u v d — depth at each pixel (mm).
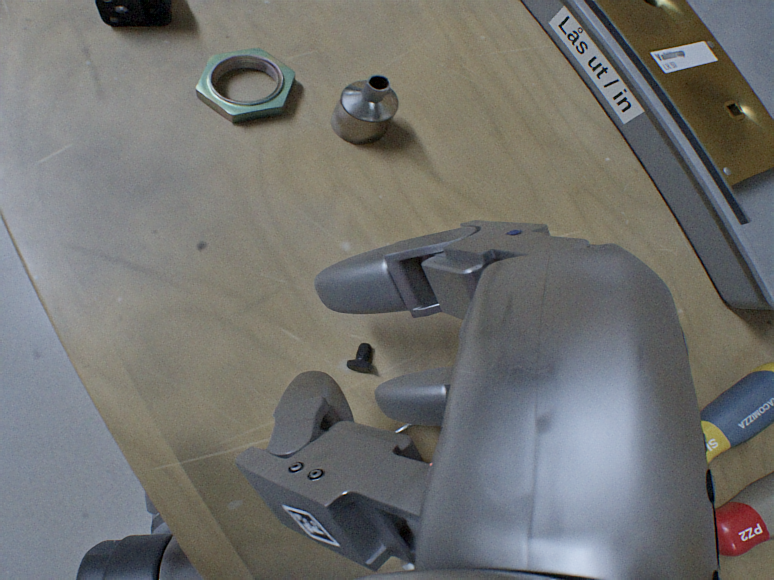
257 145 240
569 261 96
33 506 979
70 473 1001
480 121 259
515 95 265
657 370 68
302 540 216
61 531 979
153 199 229
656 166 256
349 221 240
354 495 98
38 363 1026
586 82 270
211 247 230
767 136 264
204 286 227
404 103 254
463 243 140
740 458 252
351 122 228
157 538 405
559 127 265
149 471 212
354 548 102
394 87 255
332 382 158
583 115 269
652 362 69
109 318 219
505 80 265
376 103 219
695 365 256
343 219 240
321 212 239
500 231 139
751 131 262
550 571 55
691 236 260
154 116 235
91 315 218
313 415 131
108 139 231
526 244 121
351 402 228
